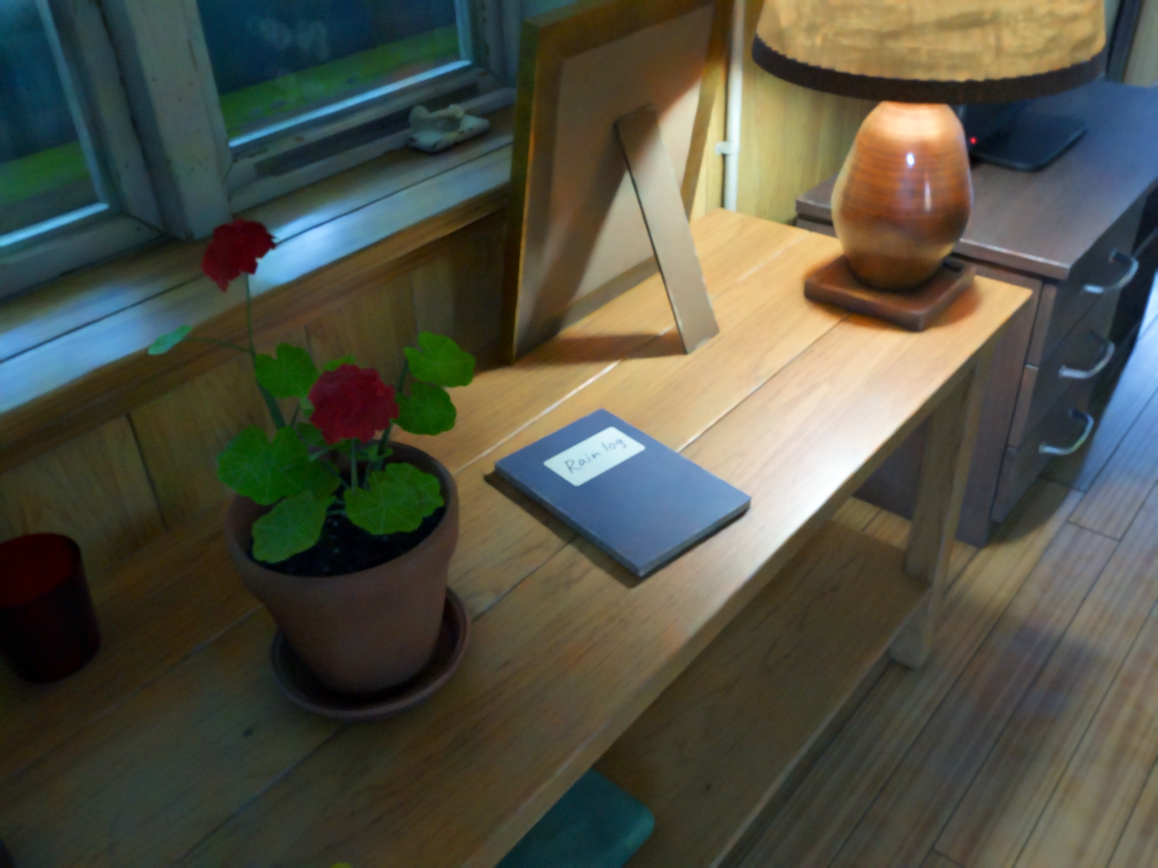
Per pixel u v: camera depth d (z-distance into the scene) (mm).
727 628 1327
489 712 720
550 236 1028
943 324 1128
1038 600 1571
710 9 1050
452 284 1137
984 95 908
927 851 1241
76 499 874
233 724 720
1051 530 1699
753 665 1275
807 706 1220
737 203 1549
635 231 1156
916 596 1360
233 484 618
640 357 1097
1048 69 920
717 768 1155
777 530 863
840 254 1229
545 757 687
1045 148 1662
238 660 768
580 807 1075
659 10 982
